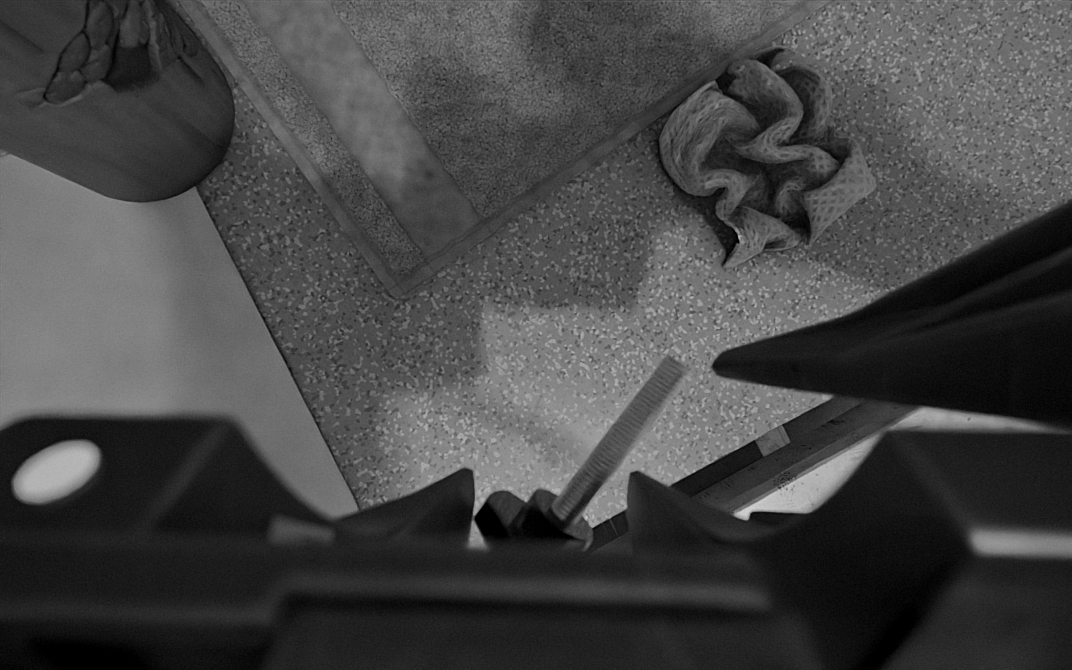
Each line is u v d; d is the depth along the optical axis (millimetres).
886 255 374
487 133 345
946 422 345
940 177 379
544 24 350
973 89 383
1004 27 386
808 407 367
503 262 349
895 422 343
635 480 139
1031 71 387
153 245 326
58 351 320
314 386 337
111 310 324
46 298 320
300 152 333
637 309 357
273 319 335
